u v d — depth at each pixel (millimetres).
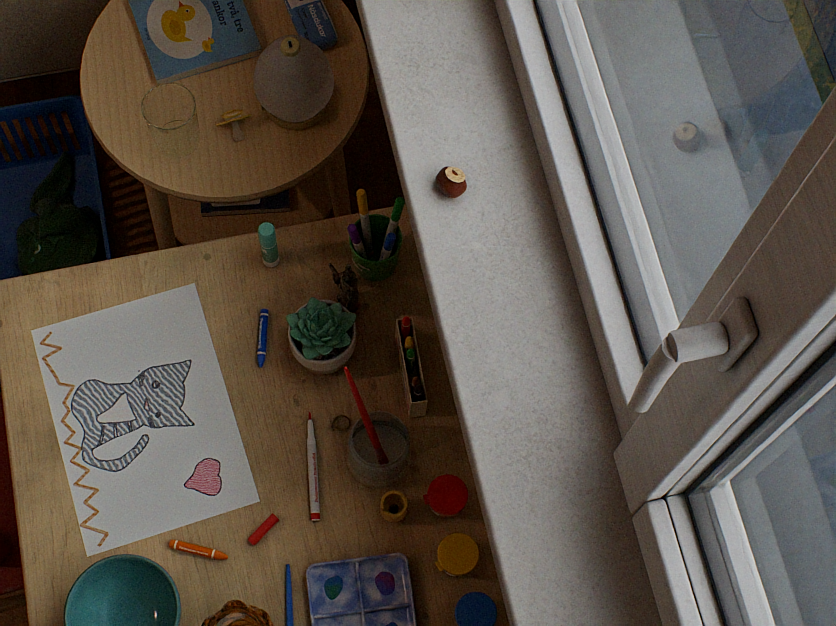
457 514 1540
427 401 1527
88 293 1623
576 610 1178
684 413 953
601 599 1182
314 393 1588
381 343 1615
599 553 1198
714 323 806
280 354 1604
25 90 2315
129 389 1580
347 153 2295
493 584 1511
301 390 1588
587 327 1279
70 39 2031
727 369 831
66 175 2243
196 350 1601
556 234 1315
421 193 1326
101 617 1467
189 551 1503
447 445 1570
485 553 1524
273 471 1550
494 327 1275
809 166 715
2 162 2234
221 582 1500
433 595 1504
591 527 1206
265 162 1723
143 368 1590
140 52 1777
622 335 1224
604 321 1229
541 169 1342
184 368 1592
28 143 2277
